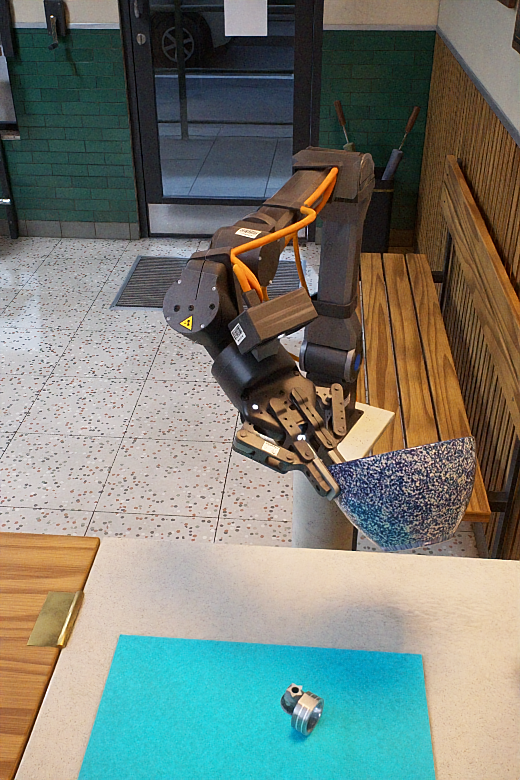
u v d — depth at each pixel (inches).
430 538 27.84
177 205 171.57
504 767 29.52
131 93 159.62
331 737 30.48
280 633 34.90
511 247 81.05
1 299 149.62
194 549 39.41
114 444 109.85
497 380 85.50
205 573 38.01
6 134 166.15
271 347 29.22
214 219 172.55
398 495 27.04
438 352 94.90
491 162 92.61
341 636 34.74
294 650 33.98
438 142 137.28
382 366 92.17
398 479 26.92
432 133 145.61
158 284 154.46
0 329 139.25
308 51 152.63
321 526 50.68
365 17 147.30
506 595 36.71
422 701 31.81
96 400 119.46
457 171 105.65
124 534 94.36
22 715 31.51
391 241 170.03
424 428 81.43
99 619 35.65
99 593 36.97
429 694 32.21
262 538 93.60
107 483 102.57
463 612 35.86
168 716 31.30
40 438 111.18
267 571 38.10
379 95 154.34
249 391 29.63
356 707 31.59
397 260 118.79
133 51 156.10
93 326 140.03
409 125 145.57
